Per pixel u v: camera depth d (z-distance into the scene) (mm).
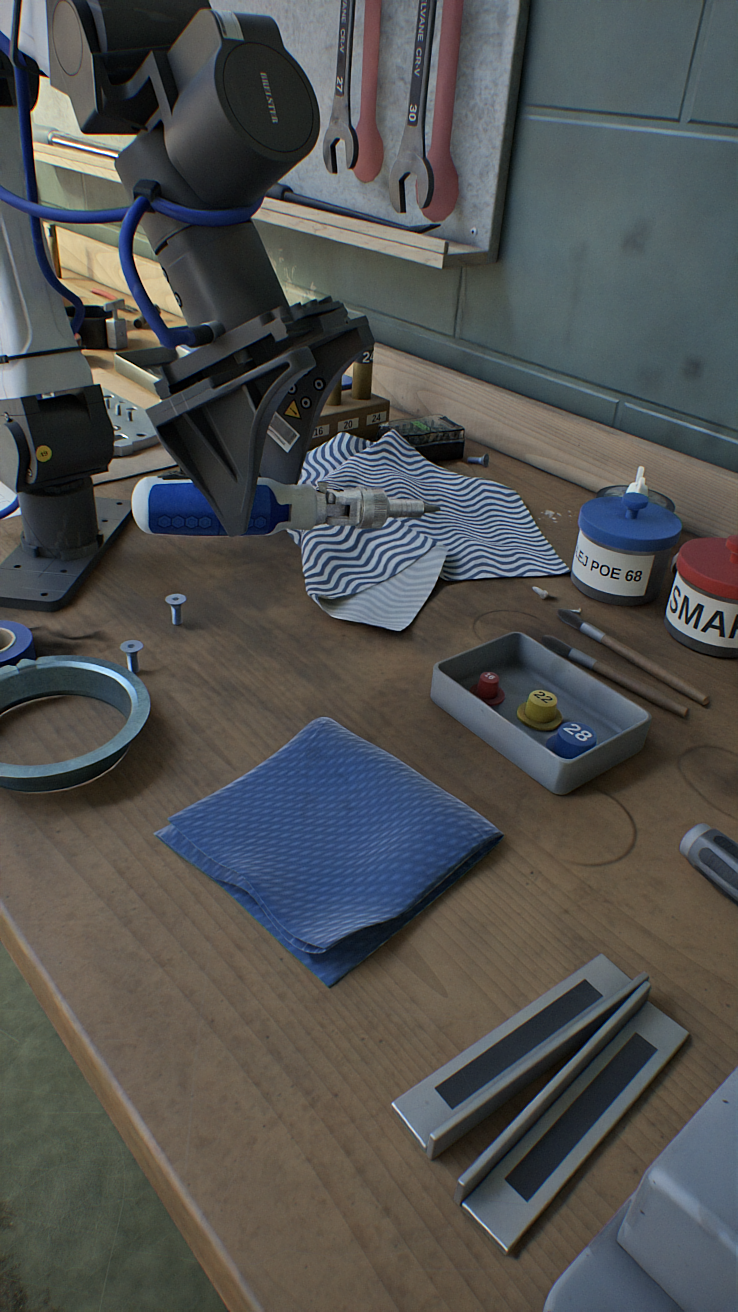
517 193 965
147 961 447
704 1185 303
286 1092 395
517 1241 348
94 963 445
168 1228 1161
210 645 688
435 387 1116
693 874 518
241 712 621
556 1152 375
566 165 910
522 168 950
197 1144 374
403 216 1076
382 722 620
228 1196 358
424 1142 375
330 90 1099
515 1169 368
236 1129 380
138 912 472
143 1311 1083
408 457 968
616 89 845
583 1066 406
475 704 601
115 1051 406
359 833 521
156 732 597
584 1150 376
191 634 699
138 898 480
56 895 478
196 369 484
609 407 965
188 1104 388
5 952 1496
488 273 1030
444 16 940
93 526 776
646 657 710
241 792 546
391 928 472
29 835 513
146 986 435
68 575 744
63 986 433
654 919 489
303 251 1263
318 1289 333
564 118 895
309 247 1251
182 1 455
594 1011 419
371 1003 435
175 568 787
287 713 623
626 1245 332
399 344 1178
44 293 669
